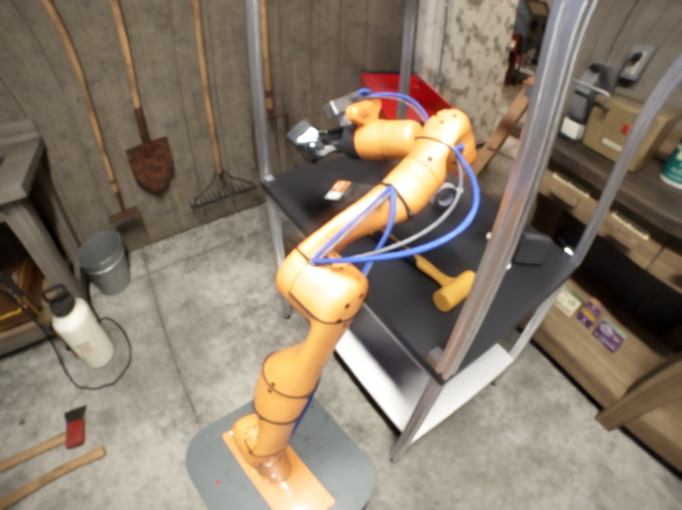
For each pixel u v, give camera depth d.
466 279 0.783
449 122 0.508
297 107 2.008
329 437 0.956
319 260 0.432
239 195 2.158
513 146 3.132
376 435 1.238
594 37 1.178
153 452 1.119
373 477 0.864
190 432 1.206
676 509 0.977
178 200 1.939
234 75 1.684
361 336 1.310
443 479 1.093
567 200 1.050
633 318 1.360
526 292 0.820
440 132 0.510
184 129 1.714
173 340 1.522
